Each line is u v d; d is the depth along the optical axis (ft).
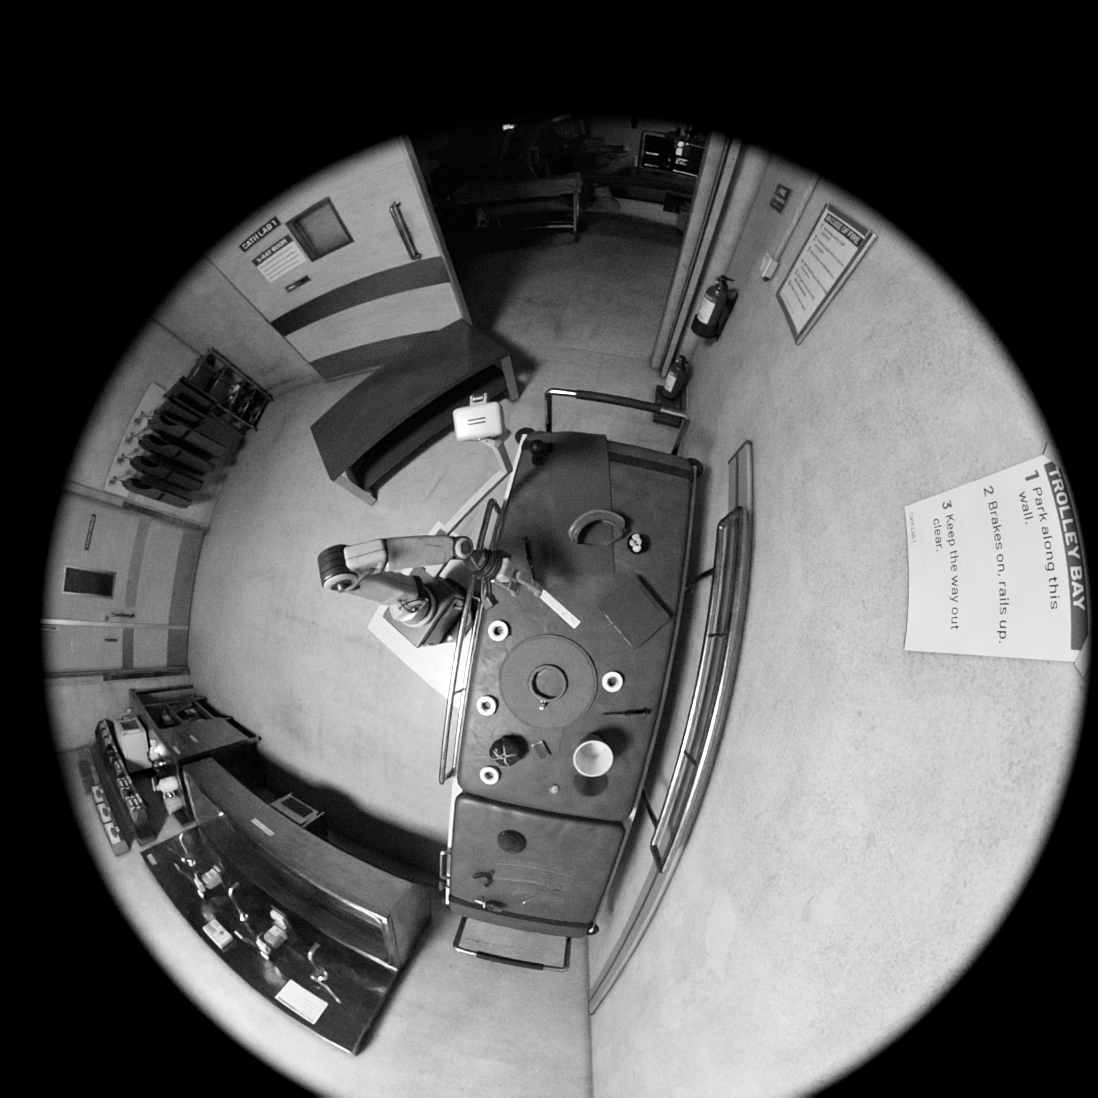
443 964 3.149
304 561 5.739
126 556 2.663
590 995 2.792
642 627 2.842
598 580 3.001
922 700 0.720
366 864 3.478
